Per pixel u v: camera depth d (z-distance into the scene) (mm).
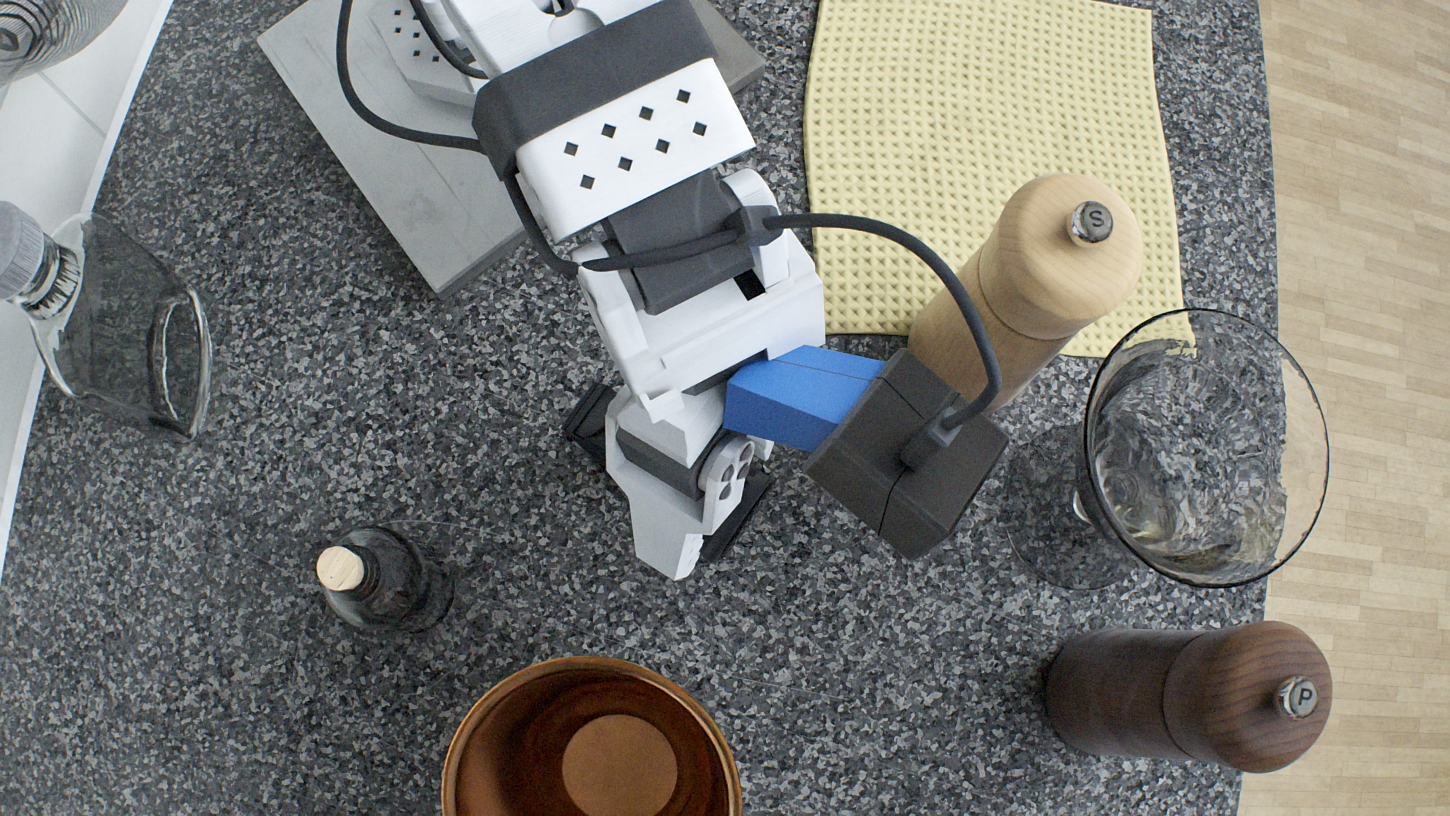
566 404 471
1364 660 1332
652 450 335
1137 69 511
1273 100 1525
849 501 303
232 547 455
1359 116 1525
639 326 278
